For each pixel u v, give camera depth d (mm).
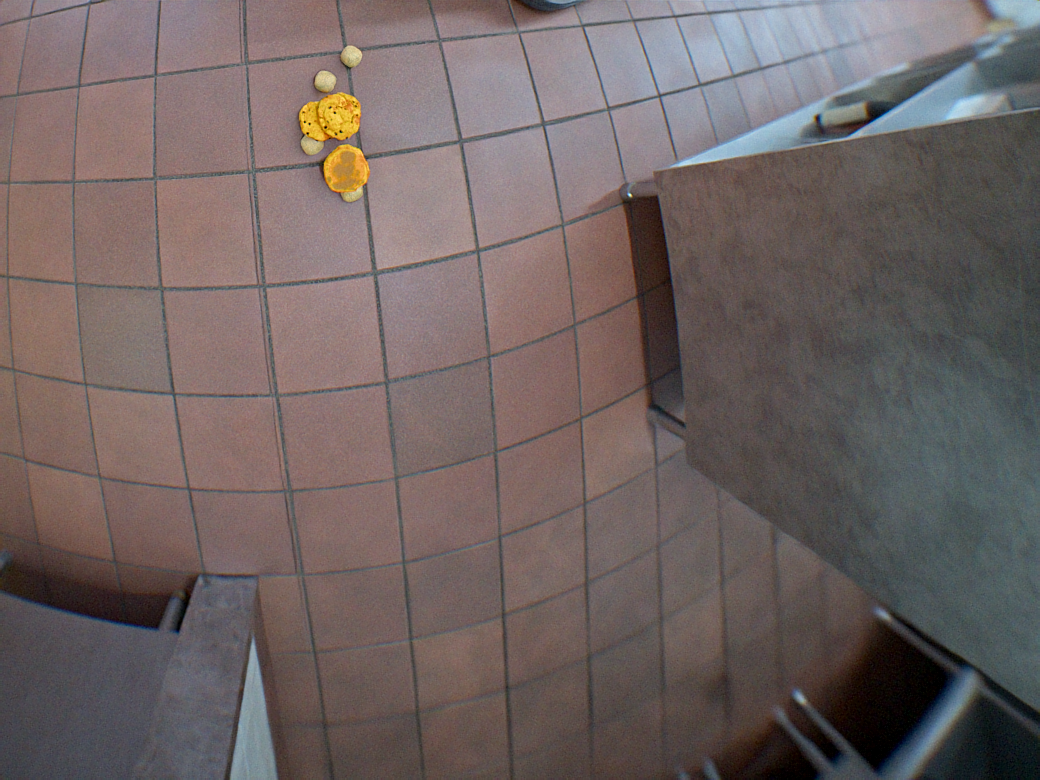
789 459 212
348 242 723
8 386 588
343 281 696
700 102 781
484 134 788
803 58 811
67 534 462
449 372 617
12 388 587
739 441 292
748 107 764
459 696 303
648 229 681
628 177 730
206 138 802
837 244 224
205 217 745
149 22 904
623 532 417
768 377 279
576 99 805
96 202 754
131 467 542
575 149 763
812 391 213
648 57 835
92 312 668
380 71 844
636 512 431
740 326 347
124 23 906
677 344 570
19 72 871
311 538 489
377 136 795
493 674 318
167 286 695
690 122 764
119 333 655
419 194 751
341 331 661
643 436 502
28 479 507
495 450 544
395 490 528
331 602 423
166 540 478
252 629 343
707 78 805
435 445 560
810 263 255
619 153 754
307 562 465
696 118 766
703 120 762
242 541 485
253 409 603
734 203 396
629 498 449
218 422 592
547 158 761
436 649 359
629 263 659
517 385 592
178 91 840
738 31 858
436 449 556
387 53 858
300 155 786
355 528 496
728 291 384
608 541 415
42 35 906
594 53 845
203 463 555
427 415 587
